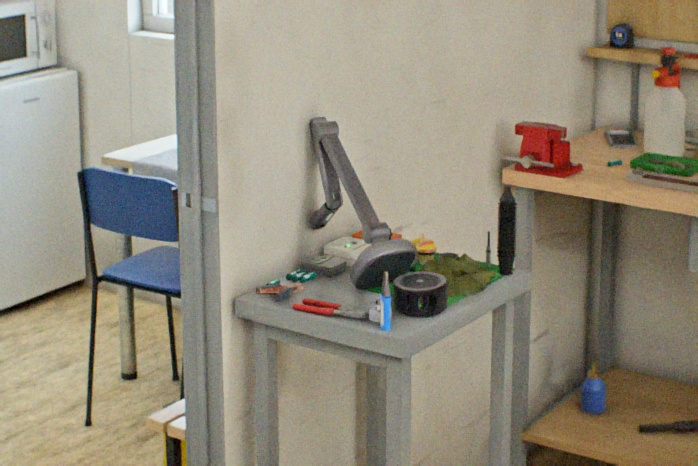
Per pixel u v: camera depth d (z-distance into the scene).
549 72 4.580
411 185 3.997
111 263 6.349
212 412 3.450
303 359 3.684
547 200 4.678
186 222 3.384
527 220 4.342
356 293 3.435
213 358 3.416
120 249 5.318
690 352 4.850
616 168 4.318
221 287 3.379
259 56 3.386
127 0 6.012
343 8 3.633
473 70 4.192
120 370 5.518
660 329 4.899
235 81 3.326
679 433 4.466
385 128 3.856
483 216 4.347
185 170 3.356
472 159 4.251
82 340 5.819
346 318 3.274
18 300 6.096
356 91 3.725
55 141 6.157
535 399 4.791
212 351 3.413
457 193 4.205
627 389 4.801
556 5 4.564
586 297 5.014
